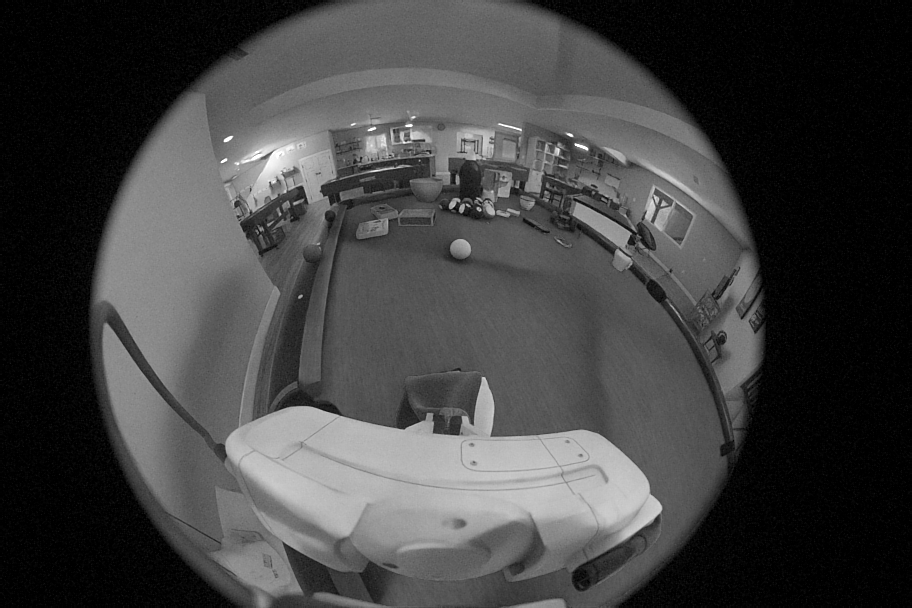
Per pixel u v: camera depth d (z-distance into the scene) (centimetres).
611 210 105.9
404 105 235.0
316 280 41.0
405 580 9.2
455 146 527.3
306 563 7.3
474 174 73.7
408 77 92.0
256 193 357.2
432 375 23.3
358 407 26.5
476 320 36.3
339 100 140.8
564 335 33.0
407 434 9.0
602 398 23.7
